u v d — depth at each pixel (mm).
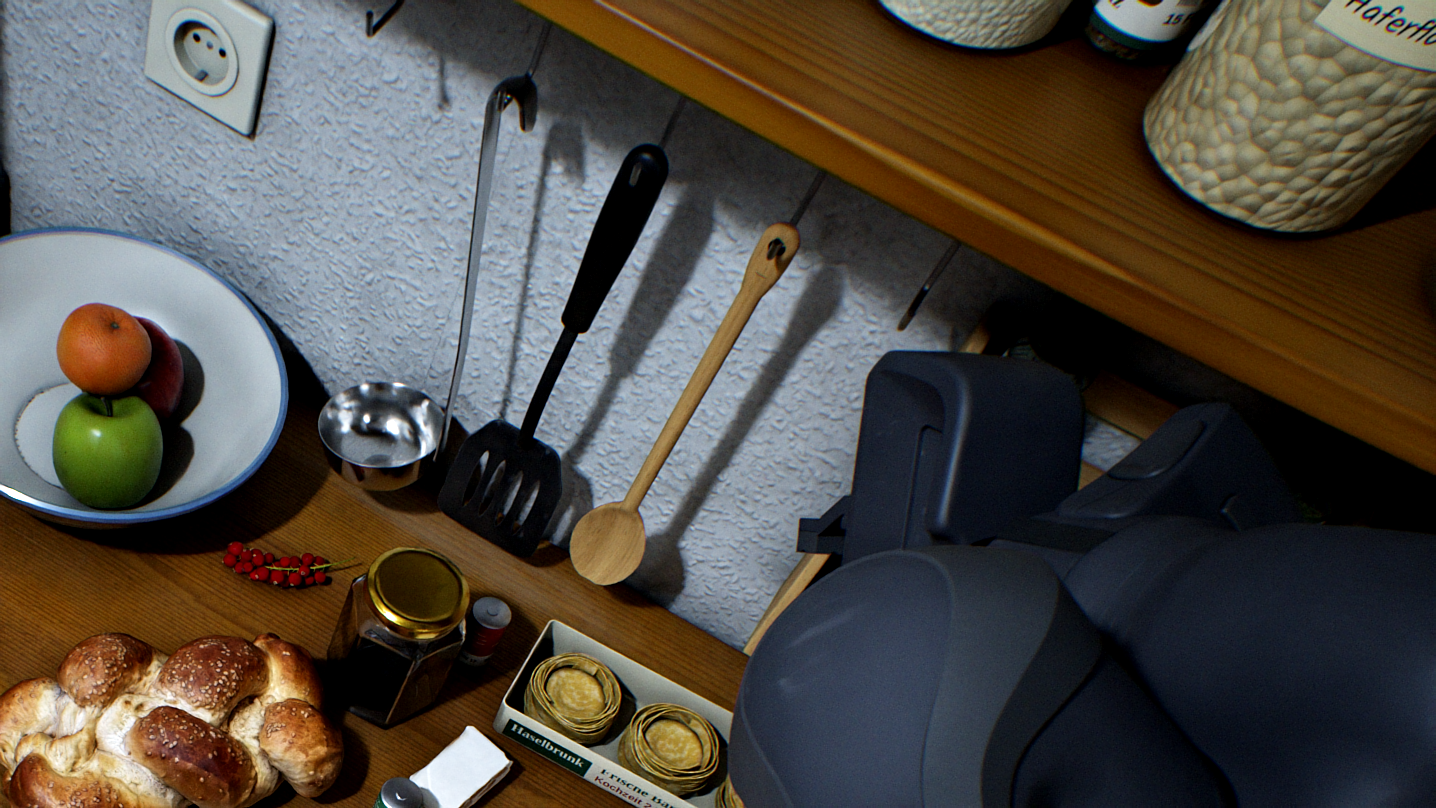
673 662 1198
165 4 1070
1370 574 475
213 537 1178
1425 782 452
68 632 1118
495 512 1168
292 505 1205
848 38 728
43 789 996
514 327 1118
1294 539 505
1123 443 963
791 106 703
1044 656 446
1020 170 705
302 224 1148
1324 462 862
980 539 634
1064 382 636
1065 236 690
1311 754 474
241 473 1105
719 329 957
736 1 727
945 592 460
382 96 1046
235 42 1062
